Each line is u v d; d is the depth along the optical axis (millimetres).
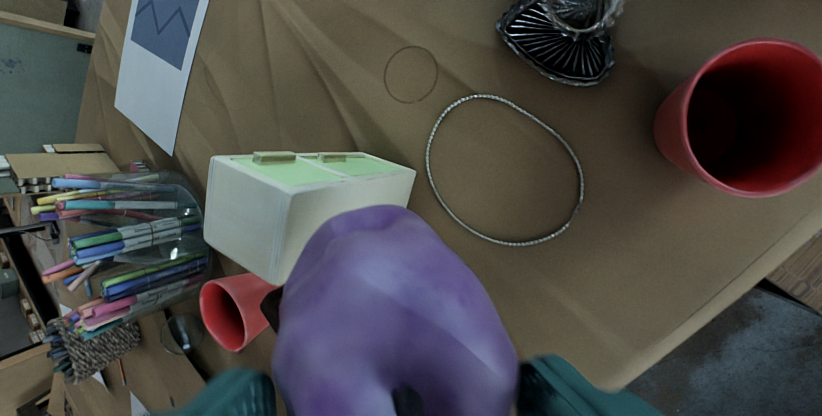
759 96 205
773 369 921
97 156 627
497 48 314
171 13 494
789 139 185
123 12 558
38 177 492
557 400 55
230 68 455
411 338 68
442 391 65
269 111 435
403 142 367
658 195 278
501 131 326
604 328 313
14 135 1808
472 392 63
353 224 148
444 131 348
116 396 883
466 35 323
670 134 211
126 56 568
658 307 290
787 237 239
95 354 605
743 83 210
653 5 254
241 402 60
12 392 3069
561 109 301
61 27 1708
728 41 236
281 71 418
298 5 394
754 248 250
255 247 188
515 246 337
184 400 681
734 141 238
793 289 418
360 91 378
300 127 418
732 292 265
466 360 65
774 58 171
